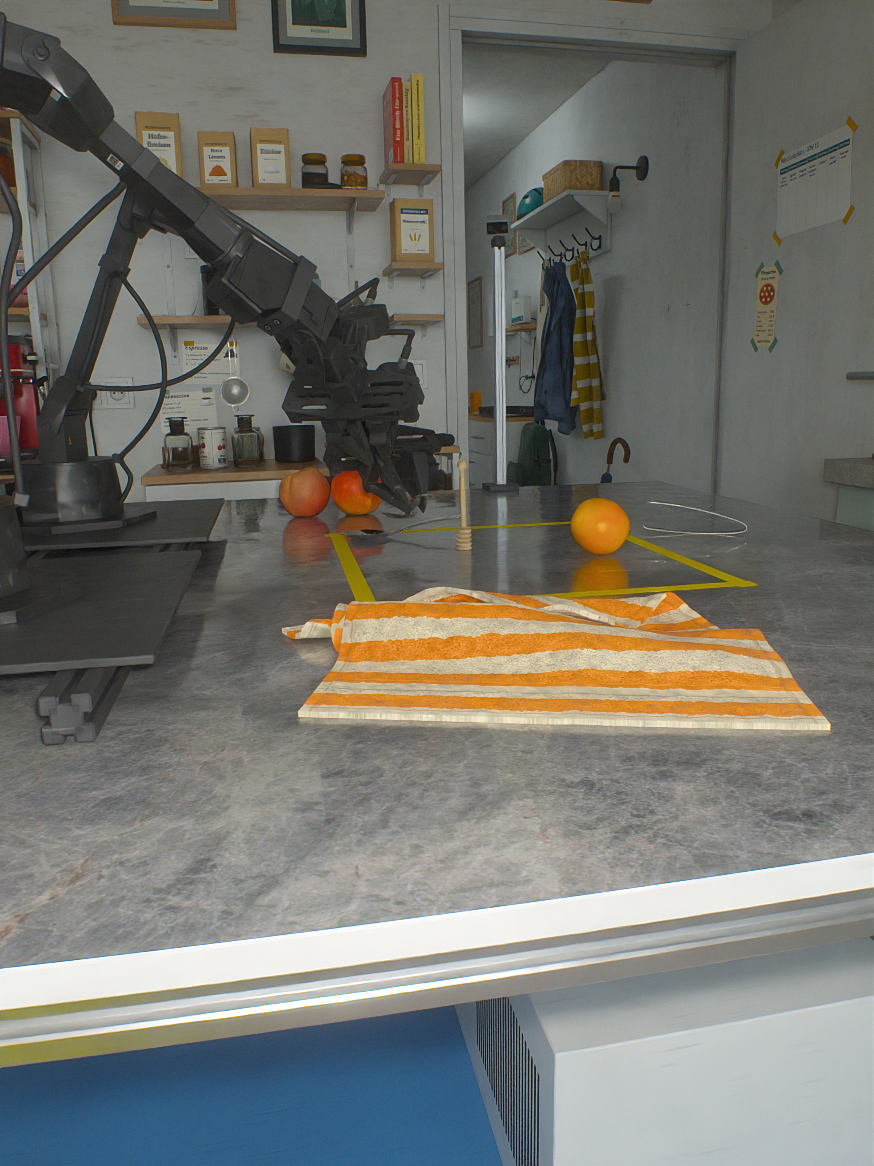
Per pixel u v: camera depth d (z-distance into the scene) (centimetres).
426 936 32.9
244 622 75.7
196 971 31.4
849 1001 72.8
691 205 281.3
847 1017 73.1
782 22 216.9
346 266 232.8
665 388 308.8
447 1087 101.2
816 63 205.7
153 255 221.7
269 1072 104.0
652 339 315.8
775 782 43.0
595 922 34.2
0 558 66.7
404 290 237.4
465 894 34.1
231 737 50.4
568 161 356.8
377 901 33.8
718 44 240.7
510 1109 84.9
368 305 94.4
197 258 223.6
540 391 412.2
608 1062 69.1
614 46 238.3
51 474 106.7
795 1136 75.0
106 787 44.2
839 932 38.1
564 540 112.2
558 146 412.7
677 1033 70.0
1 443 191.8
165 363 105.9
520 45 233.6
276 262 78.0
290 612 78.8
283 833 39.2
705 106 267.9
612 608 72.5
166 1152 92.6
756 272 237.5
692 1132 72.5
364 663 62.2
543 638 61.5
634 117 332.9
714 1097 72.1
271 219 226.2
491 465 460.2
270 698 56.7
